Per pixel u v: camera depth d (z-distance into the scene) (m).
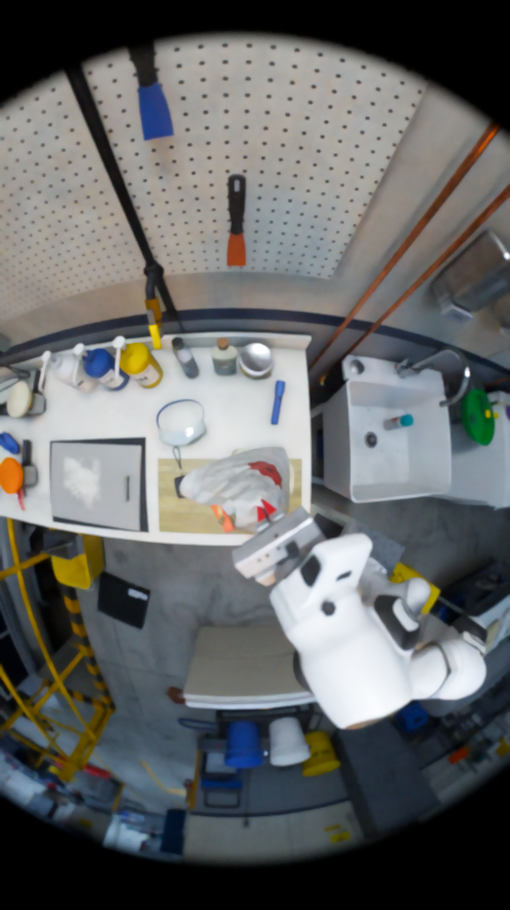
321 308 0.570
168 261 0.379
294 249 0.348
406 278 0.374
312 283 0.469
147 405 0.780
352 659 0.125
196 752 1.441
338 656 0.132
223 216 0.274
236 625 1.597
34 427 0.774
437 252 0.262
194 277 0.461
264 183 0.204
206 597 1.611
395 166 0.123
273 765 1.172
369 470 1.122
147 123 0.081
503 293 0.205
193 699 0.854
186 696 0.856
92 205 0.201
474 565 1.616
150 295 0.392
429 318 0.497
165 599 1.607
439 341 0.603
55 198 0.157
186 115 0.083
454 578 1.611
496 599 0.919
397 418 1.001
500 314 0.298
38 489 0.760
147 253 0.333
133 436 0.774
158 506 0.759
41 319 0.501
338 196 0.207
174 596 1.609
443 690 0.133
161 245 0.331
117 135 0.091
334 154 0.132
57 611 2.661
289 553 0.199
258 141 0.129
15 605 1.773
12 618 1.581
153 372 0.695
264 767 1.150
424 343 0.645
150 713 1.502
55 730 1.370
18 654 1.431
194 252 0.361
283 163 0.164
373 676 0.108
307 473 0.770
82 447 0.751
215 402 0.781
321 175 0.175
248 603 1.610
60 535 1.214
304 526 0.209
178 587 1.614
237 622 1.599
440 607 1.403
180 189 0.211
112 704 1.459
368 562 0.847
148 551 1.629
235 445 0.774
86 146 0.091
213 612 1.603
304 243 0.328
